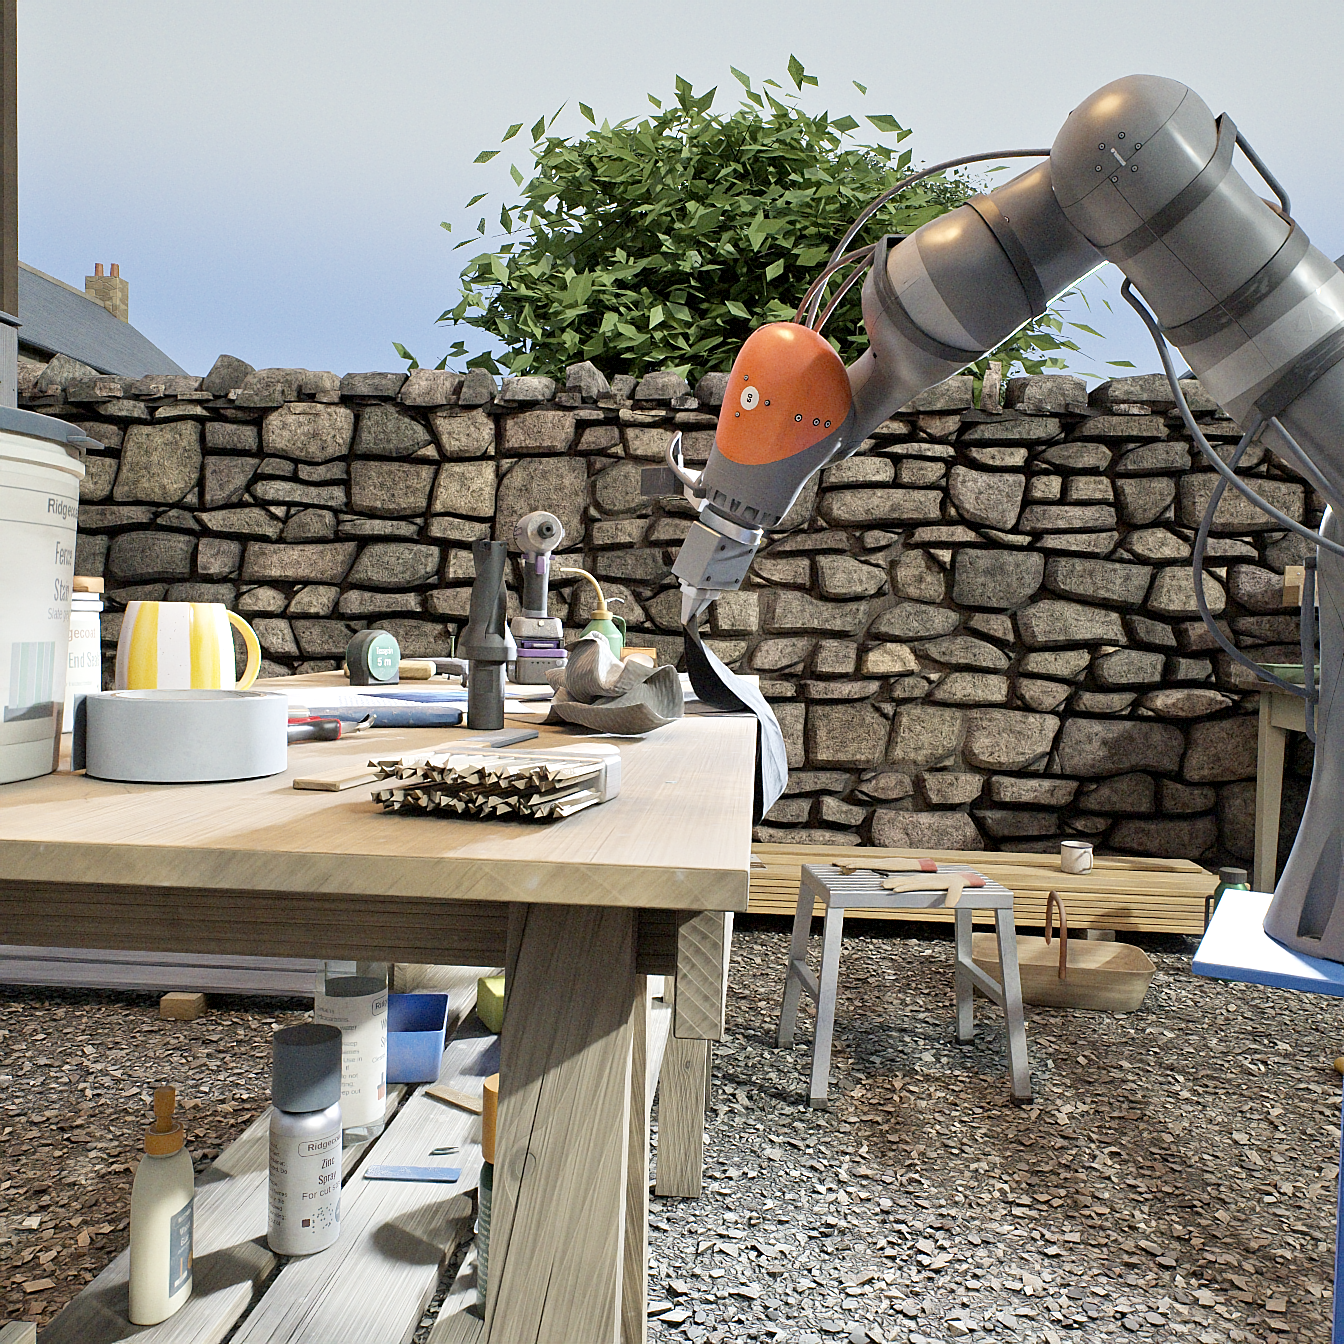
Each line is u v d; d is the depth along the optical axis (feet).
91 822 1.794
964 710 13.407
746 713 4.197
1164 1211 6.199
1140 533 13.120
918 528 13.339
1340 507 3.328
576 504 13.515
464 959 2.382
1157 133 3.160
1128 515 13.115
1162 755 13.139
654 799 2.179
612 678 3.414
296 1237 3.728
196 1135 6.796
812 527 13.450
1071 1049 8.558
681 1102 6.225
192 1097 7.297
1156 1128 7.255
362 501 13.708
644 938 2.355
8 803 1.944
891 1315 5.212
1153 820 13.299
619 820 1.941
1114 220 3.272
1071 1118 7.377
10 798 1.994
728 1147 6.801
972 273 3.605
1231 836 13.190
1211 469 13.162
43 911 2.440
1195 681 13.331
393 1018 5.582
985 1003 9.561
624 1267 2.711
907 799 13.500
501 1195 2.166
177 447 13.755
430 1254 3.771
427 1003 5.606
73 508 2.295
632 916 2.216
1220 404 3.543
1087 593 13.116
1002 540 13.159
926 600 13.379
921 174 4.045
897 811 13.431
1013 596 13.181
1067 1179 6.548
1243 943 3.495
